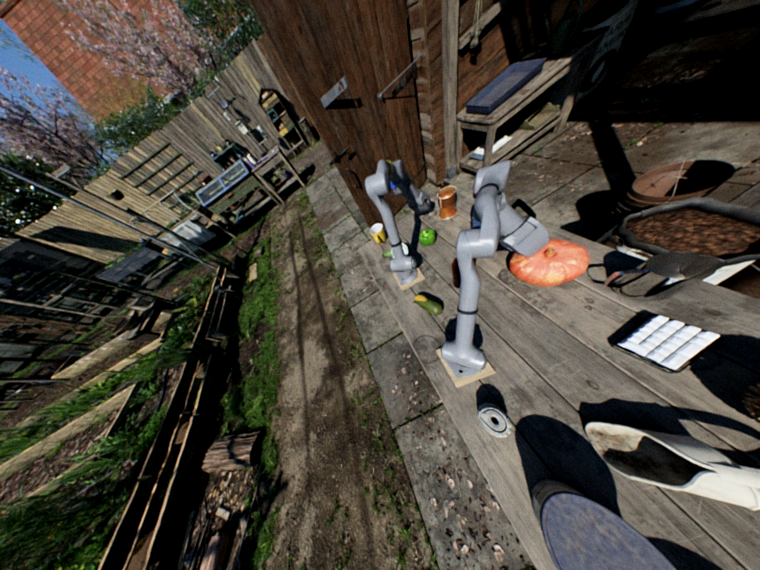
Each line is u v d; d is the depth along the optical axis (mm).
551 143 1943
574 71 1860
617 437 459
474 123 1789
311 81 1373
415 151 2198
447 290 795
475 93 1895
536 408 524
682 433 440
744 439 419
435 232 994
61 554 1740
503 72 1765
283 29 1214
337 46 1388
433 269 881
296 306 2460
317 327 2100
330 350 1858
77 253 6570
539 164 1878
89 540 1852
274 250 3525
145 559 1455
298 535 1273
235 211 6025
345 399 1545
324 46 1348
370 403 1447
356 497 1224
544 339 586
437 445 1161
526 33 1773
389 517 1120
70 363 4301
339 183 3852
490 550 939
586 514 366
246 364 2295
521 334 613
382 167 568
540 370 556
